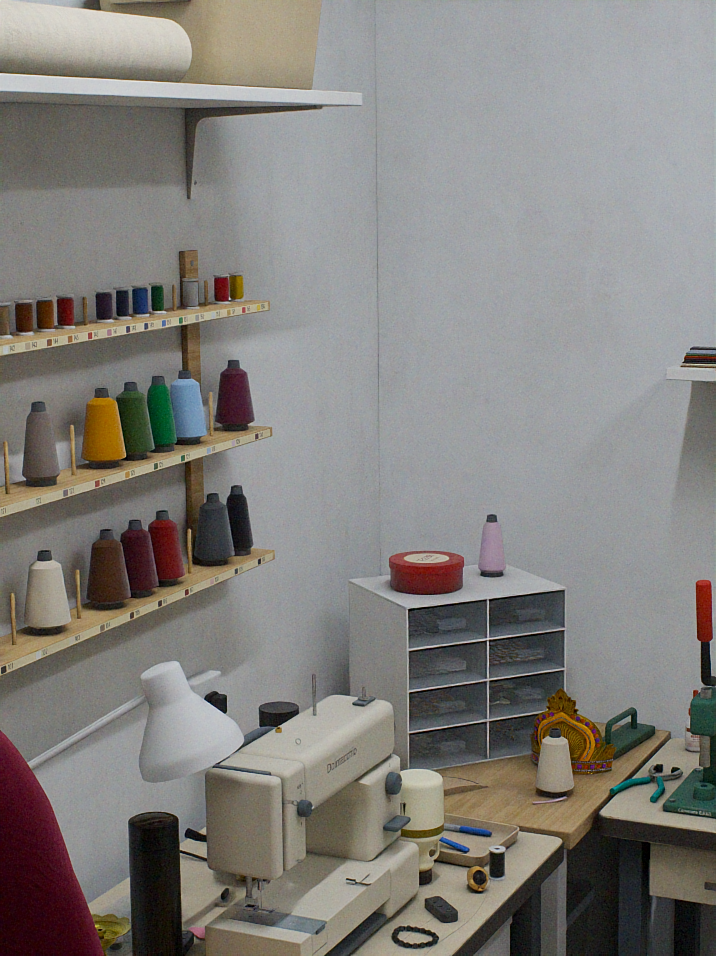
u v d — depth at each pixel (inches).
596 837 142.92
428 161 139.95
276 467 130.01
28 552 103.65
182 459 110.65
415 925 104.10
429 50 138.52
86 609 106.76
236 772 94.90
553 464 139.58
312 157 132.08
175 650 118.95
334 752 99.41
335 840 105.16
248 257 124.48
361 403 142.04
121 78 93.06
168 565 111.66
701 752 121.75
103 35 89.93
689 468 135.23
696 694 133.00
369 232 141.45
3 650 98.12
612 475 137.78
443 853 112.85
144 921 94.44
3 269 99.95
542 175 136.39
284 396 130.44
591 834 143.06
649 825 119.64
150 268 113.40
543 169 136.29
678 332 133.98
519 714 132.39
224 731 91.38
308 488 134.74
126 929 98.26
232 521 120.04
